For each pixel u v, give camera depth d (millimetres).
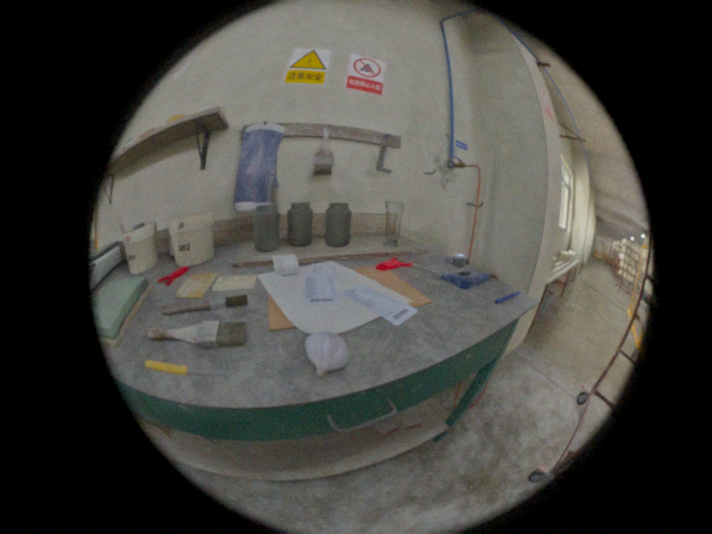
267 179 639
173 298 288
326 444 532
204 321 241
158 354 148
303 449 489
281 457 426
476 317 356
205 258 498
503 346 458
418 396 330
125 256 386
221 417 168
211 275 416
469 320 346
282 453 445
